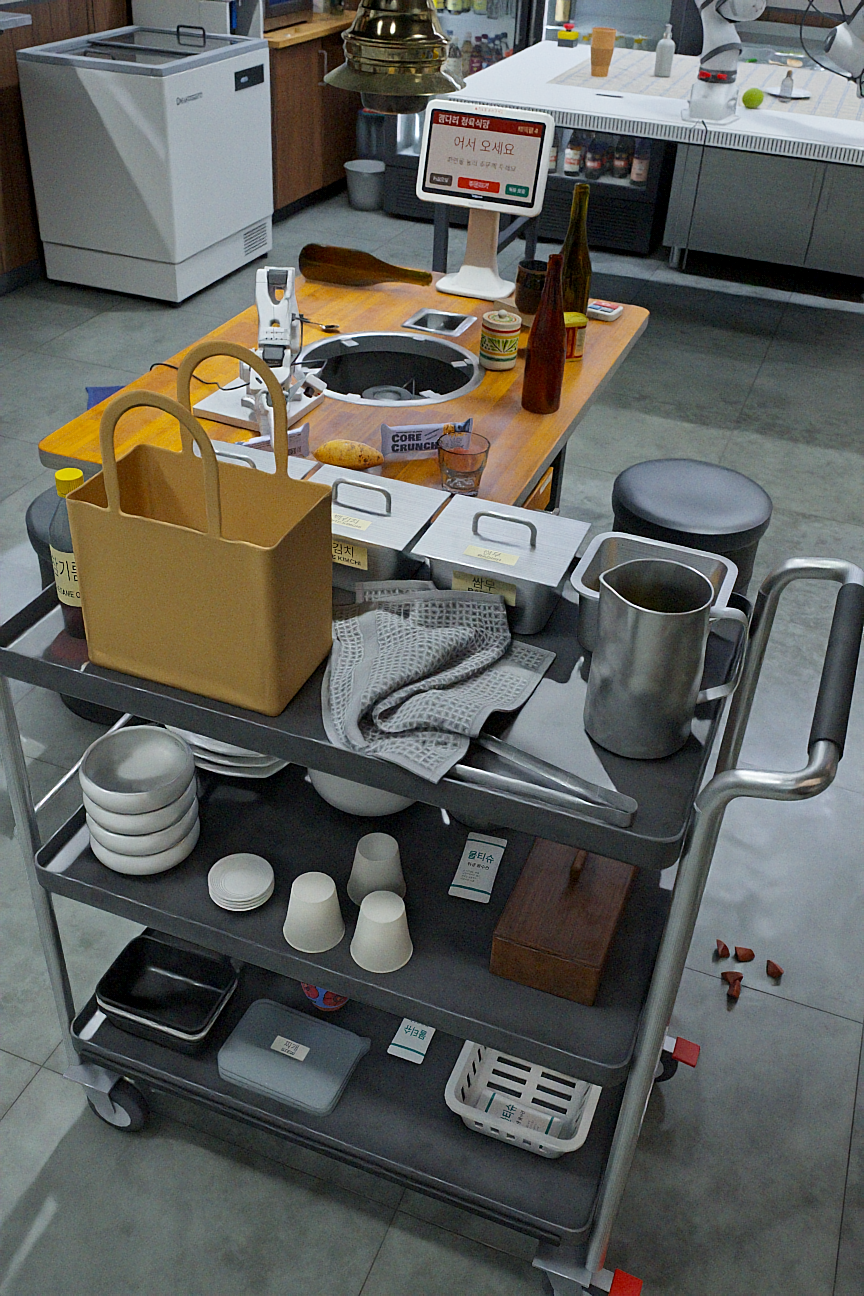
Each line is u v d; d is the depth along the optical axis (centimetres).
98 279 463.4
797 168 484.3
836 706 107.0
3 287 460.6
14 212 456.5
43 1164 171.2
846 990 204.0
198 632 118.8
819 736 103.7
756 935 213.3
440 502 142.3
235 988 168.0
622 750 117.9
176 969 171.2
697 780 112.3
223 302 466.7
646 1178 174.0
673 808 113.1
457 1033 130.6
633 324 261.0
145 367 410.4
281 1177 171.5
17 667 124.7
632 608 109.9
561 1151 148.3
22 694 259.8
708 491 257.4
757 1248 166.0
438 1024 131.0
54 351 418.5
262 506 124.8
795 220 495.2
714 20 356.4
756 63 483.4
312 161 562.1
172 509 129.6
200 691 123.1
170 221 437.3
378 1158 150.4
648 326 467.2
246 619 115.5
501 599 132.0
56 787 154.2
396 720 119.2
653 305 487.8
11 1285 156.9
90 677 121.3
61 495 122.0
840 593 124.3
